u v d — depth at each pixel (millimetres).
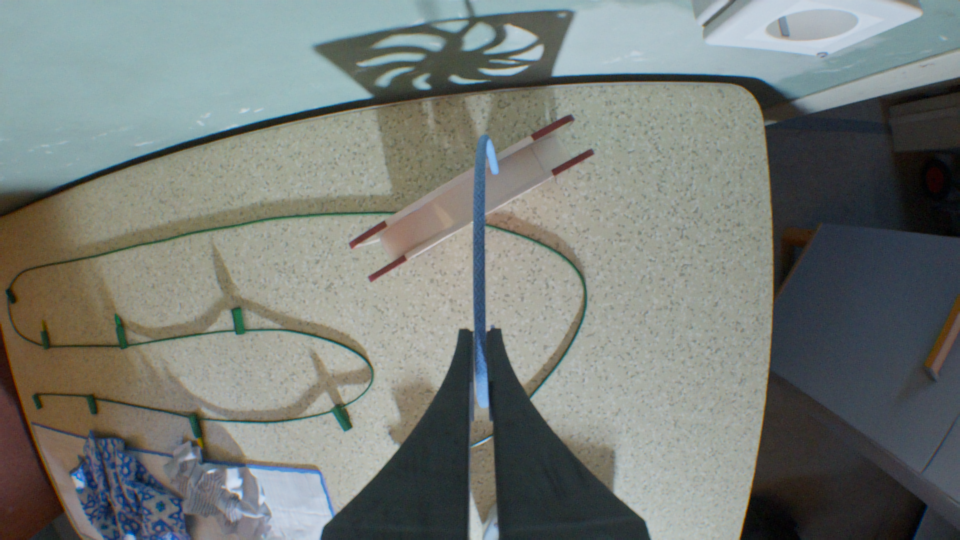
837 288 756
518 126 361
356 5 186
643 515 404
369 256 378
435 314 382
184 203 377
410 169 368
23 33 96
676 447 393
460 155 365
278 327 389
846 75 307
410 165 368
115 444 409
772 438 1166
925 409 406
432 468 87
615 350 382
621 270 373
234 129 376
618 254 372
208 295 388
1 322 411
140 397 408
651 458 395
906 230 1068
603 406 389
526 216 370
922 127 879
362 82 316
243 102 301
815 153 1055
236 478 397
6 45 95
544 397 389
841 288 743
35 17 92
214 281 386
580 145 362
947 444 336
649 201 365
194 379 400
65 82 156
